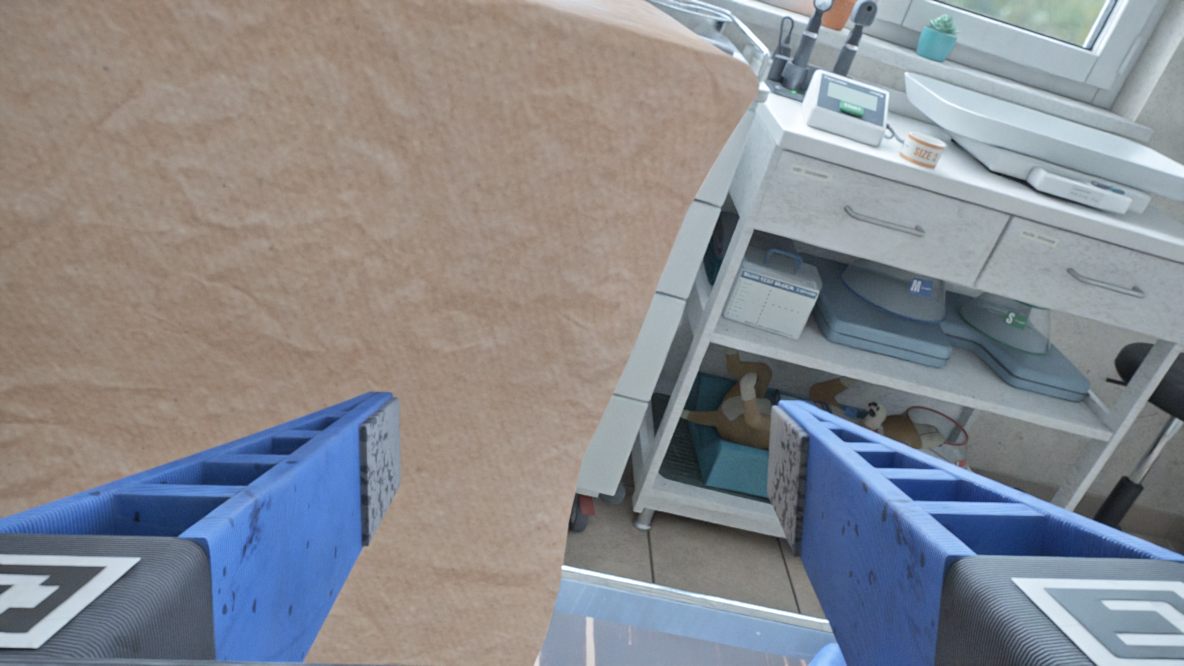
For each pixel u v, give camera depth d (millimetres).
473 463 176
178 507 86
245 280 151
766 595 1780
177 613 68
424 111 141
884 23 1904
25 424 162
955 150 1701
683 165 149
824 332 1733
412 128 143
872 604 92
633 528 1844
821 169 1464
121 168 139
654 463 1738
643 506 1787
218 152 141
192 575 71
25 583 65
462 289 158
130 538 73
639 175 149
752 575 1822
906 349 1729
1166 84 1879
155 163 140
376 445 126
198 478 97
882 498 90
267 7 131
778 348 1631
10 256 143
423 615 187
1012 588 68
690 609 562
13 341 152
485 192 147
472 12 132
